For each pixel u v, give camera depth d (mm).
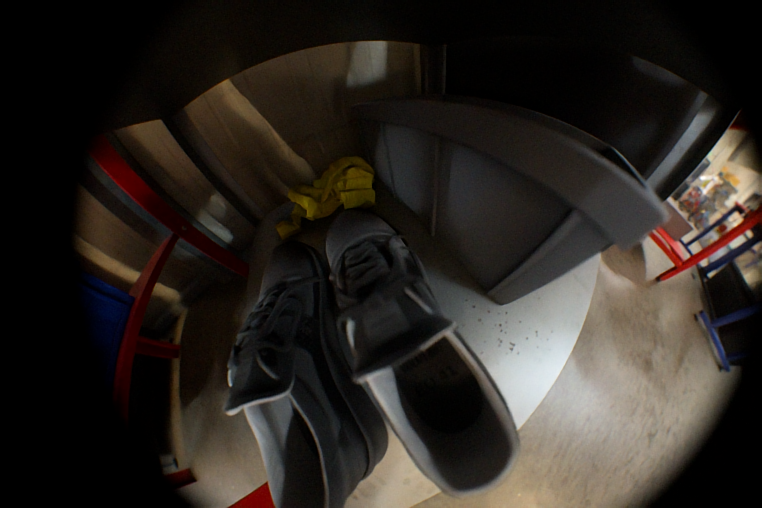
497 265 128
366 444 56
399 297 82
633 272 247
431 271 188
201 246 123
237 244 355
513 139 57
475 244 143
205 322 190
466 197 120
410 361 104
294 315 100
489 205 103
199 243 120
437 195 155
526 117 182
